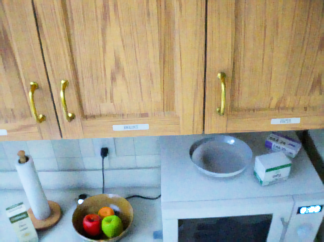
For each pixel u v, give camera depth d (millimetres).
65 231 1264
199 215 978
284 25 749
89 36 764
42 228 1262
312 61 798
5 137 920
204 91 868
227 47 780
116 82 830
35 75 815
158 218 1304
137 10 732
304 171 1057
